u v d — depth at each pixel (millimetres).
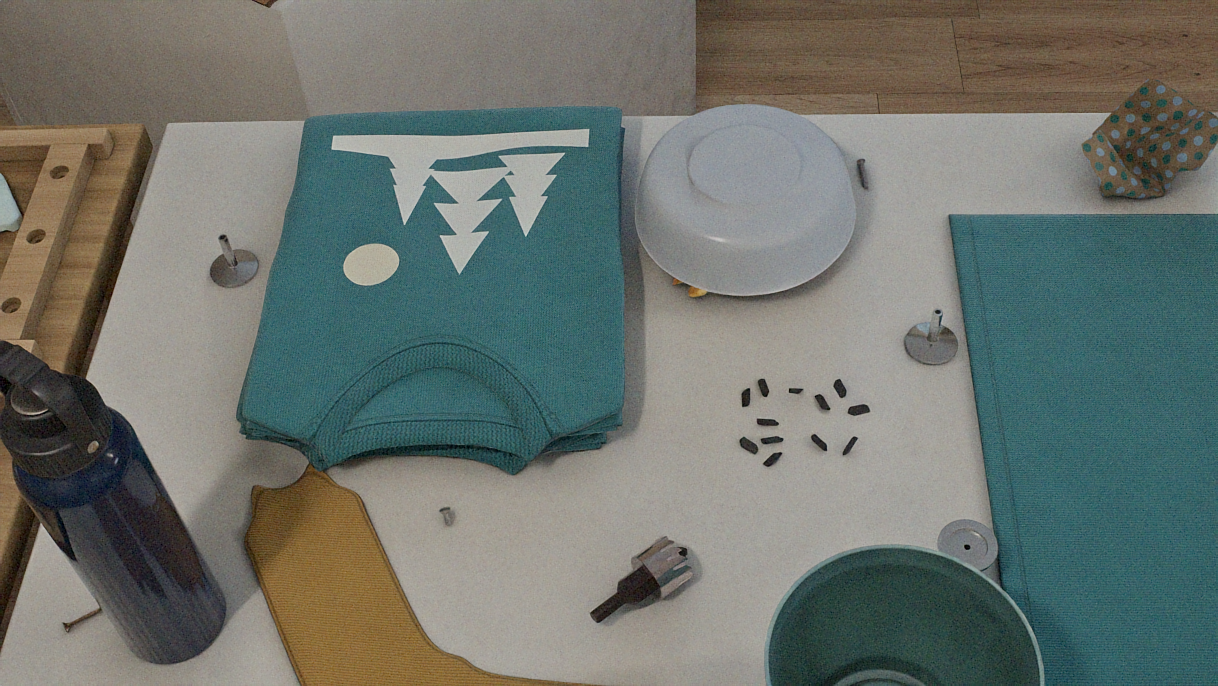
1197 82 2366
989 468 1031
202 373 1126
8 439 791
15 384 760
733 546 1010
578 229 1146
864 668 942
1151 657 938
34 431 785
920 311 1129
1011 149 1232
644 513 1030
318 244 1150
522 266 1128
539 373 1068
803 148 1139
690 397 1090
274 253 1200
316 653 969
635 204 1213
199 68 1561
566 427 1038
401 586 1003
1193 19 2462
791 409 1078
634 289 1157
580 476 1051
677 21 2137
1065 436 1046
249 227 1219
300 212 1169
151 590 900
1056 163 1219
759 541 1011
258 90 1520
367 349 1087
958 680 913
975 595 880
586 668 959
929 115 1262
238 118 1589
